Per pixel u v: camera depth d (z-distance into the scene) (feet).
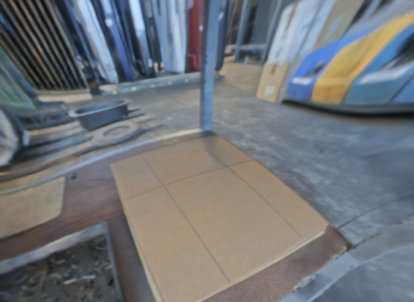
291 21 4.581
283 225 1.213
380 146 3.245
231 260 1.076
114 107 3.016
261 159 2.995
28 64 6.283
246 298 1.020
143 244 1.166
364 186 2.549
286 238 1.149
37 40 6.365
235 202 1.351
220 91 6.611
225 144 1.922
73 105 6.499
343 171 2.827
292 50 4.765
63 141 2.965
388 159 2.948
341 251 1.158
